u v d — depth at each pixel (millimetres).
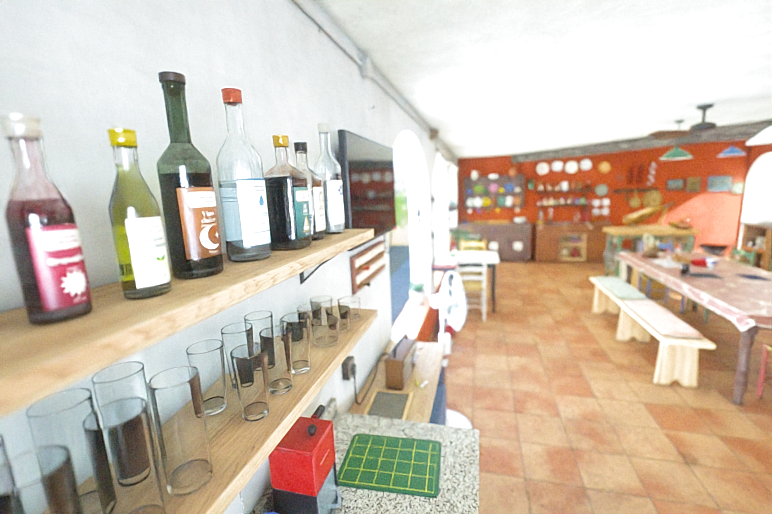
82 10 506
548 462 2243
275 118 984
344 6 1255
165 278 464
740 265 3885
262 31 924
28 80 446
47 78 466
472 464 1072
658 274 3774
